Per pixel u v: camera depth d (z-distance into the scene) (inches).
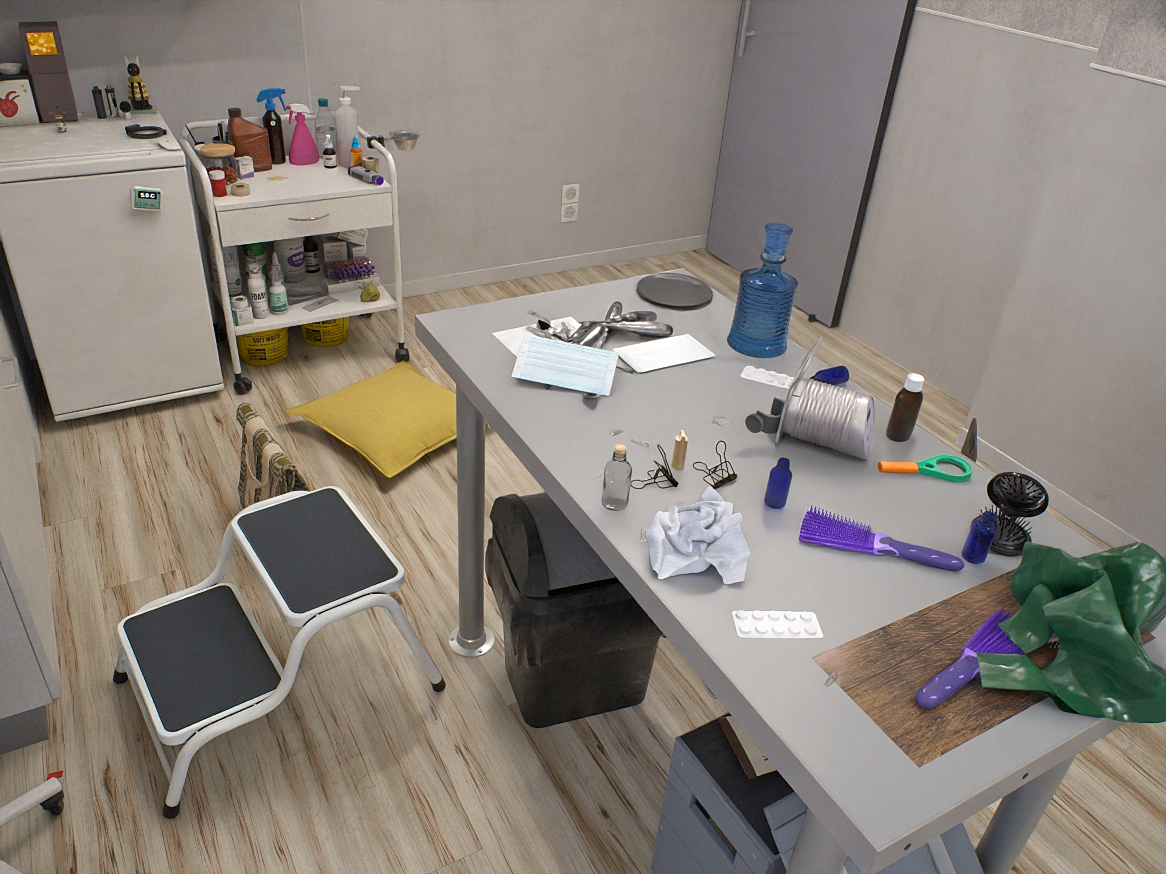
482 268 154.60
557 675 75.83
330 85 127.24
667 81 153.61
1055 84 109.44
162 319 110.96
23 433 95.08
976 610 46.92
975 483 56.59
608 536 50.10
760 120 153.09
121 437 112.11
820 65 138.68
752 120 154.82
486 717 80.31
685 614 45.41
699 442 58.51
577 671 76.41
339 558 75.36
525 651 71.80
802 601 46.72
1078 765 79.87
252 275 117.50
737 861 57.45
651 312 71.95
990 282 123.59
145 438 112.25
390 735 78.09
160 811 70.77
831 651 43.88
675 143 160.88
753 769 58.14
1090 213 99.64
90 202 100.44
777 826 53.32
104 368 110.53
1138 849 73.26
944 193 126.87
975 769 38.68
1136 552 43.80
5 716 72.37
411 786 74.07
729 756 59.60
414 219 143.88
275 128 119.90
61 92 107.21
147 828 69.52
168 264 107.98
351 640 86.83
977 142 120.52
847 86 134.97
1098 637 41.12
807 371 67.40
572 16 139.47
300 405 115.54
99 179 99.71
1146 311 96.67
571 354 64.11
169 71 116.59
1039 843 73.21
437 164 141.05
